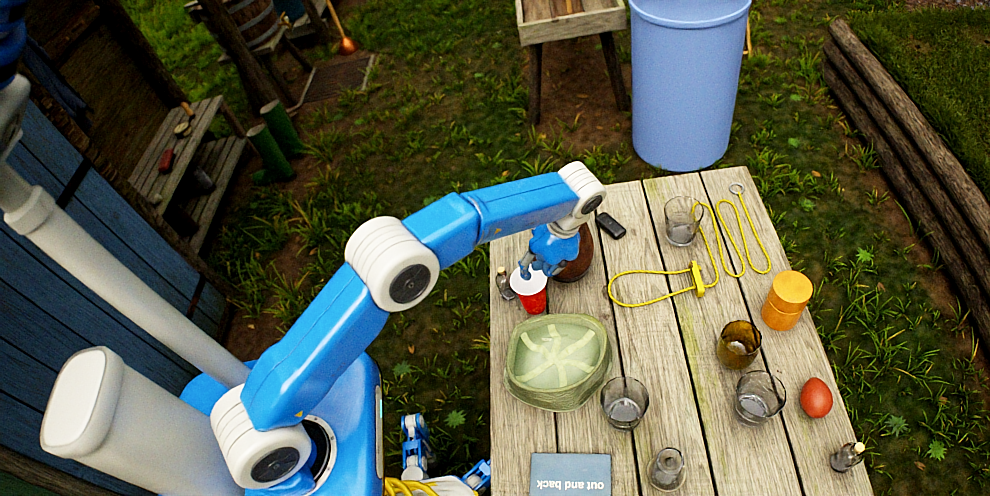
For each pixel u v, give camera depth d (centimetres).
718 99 200.3
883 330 162.7
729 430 91.8
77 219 150.9
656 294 112.9
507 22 346.3
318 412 81.5
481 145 270.4
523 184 76.5
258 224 270.5
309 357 62.9
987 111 168.3
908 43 202.5
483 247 227.8
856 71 215.8
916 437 141.9
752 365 98.3
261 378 64.6
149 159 257.8
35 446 124.0
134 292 63.7
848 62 220.8
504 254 128.7
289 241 257.0
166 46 474.4
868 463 141.8
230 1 279.3
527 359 108.2
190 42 446.2
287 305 218.3
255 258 254.9
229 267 255.2
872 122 210.0
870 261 182.8
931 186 172.4
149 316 66.6
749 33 263.4
